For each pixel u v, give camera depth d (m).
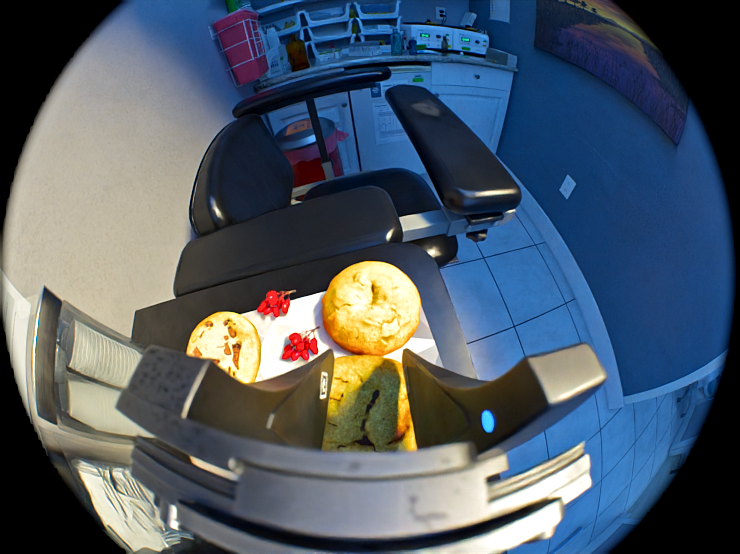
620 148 0.454
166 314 0.208
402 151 1.363
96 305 0.142
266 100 0.466
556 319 0.997
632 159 0.408
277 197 0.533
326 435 0.125
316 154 0.900
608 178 0.604
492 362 0.957
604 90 0.361
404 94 0.433
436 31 0.805
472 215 0.277
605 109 0.426
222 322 0.173
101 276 0.158
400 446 0.119
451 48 0.922
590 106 0.507
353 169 1.463
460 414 0.052
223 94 0.529
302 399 0.074
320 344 0.177
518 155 1.256
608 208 0.665
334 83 0.472
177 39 0.198
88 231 0.133
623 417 0.566
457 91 1.034
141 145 0.225
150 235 0.272
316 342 0.173
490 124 1.252
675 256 0.278
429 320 0.182
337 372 0.148
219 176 0.307
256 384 0.063
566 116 0.702
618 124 0.397
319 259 0.244
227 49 0.437
